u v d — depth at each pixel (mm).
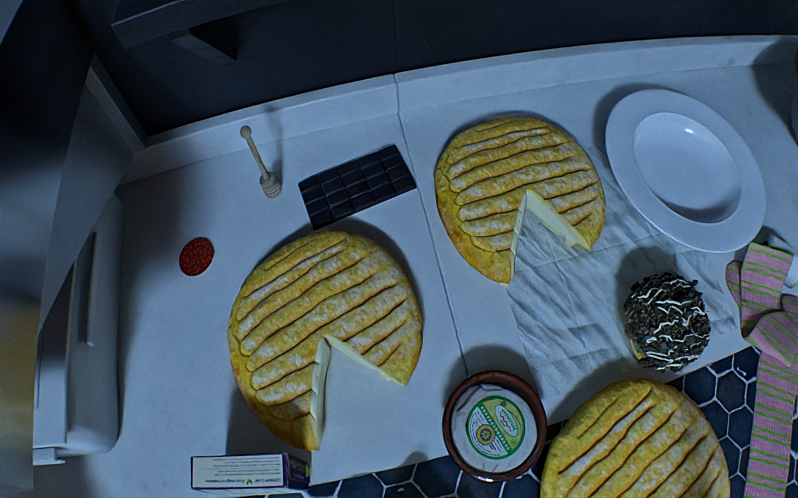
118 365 449
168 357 452
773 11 541
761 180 478
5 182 256
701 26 558
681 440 363
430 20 489
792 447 373
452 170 500
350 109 553
